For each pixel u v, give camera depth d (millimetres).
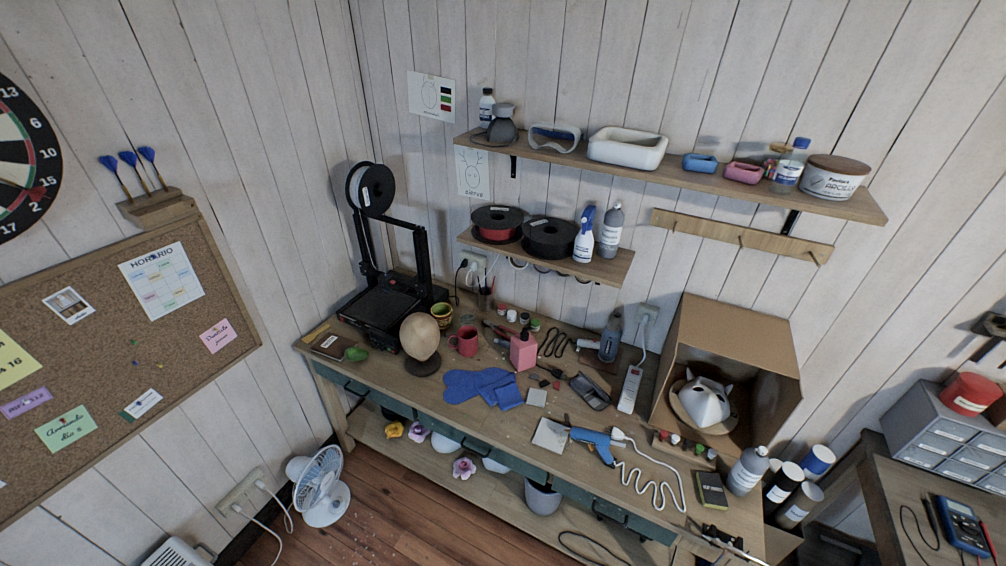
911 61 878
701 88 1075
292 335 1590
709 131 1119
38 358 915
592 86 1193
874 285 1137
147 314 1091
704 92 1076
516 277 1728
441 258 1875
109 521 1163
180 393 1235
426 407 1354
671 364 1159
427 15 1302
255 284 1379
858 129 976
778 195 954
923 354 1174
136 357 1097
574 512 1680
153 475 1242
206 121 1103
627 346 1627
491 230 1413
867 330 1208
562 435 1276
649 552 1567
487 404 1372
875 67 909
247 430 1519
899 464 1264
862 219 885
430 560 1663
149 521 1272
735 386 1471
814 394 1395
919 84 891
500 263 1726
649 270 1427
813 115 1000
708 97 1079
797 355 1348
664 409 1376
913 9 838
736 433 1309
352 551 1680
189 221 1118
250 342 1410
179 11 981
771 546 1567
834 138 1006
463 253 1752
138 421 1147
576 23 1125
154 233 1049
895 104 925
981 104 865
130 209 967
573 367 1524
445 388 1422
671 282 1414
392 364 1505
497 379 1458
